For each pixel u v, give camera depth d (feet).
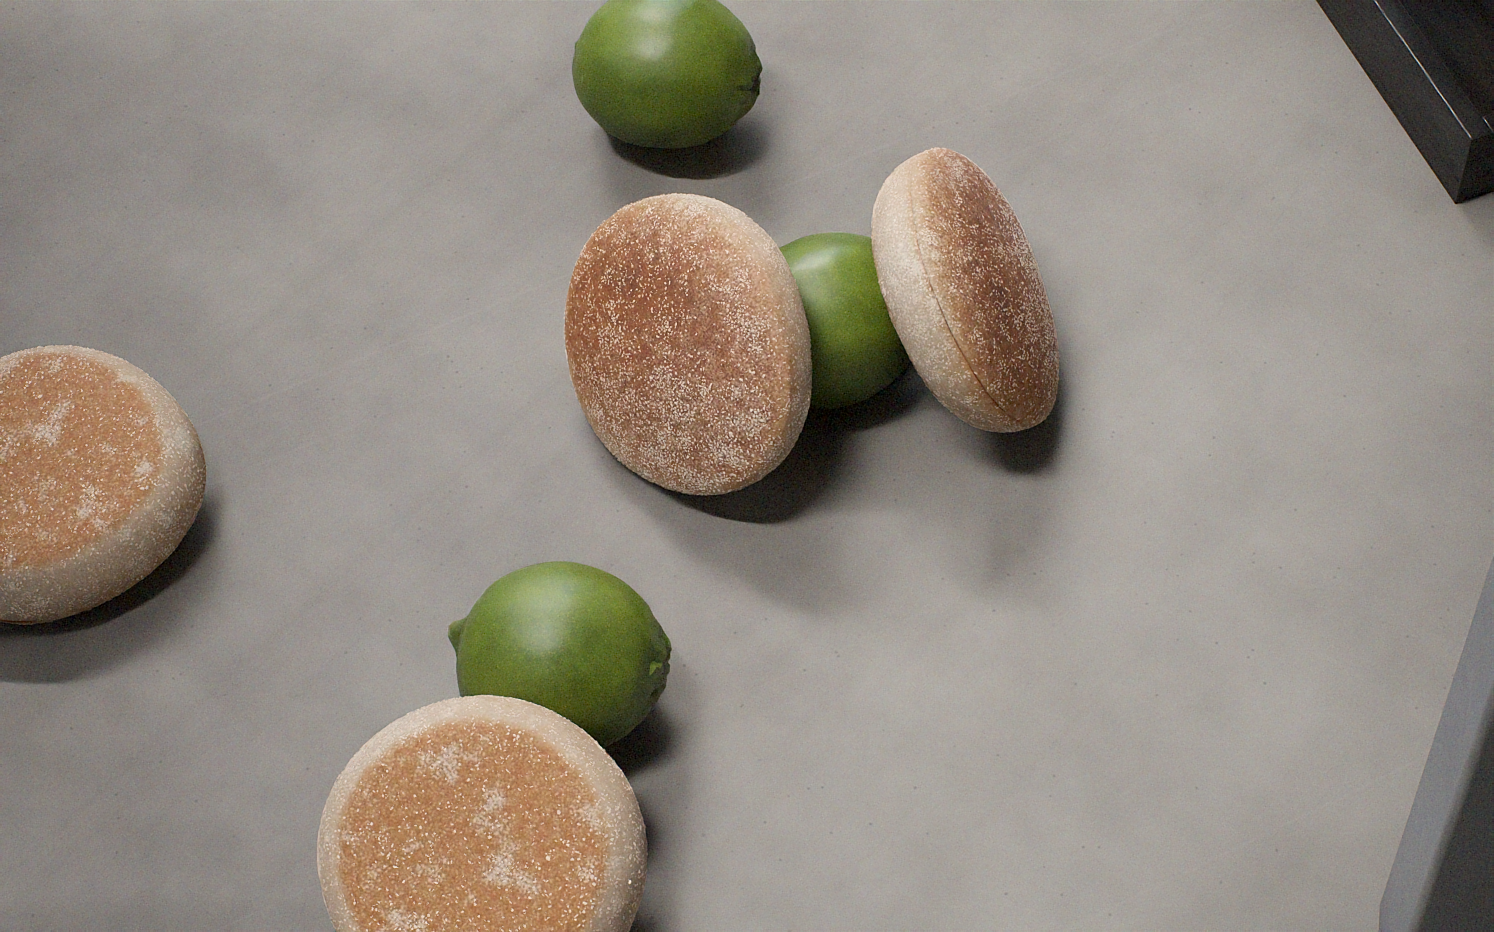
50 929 3.154
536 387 3.543
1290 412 3.488
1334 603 3.336
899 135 3.751
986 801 3.206
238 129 3.792
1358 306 3.574
